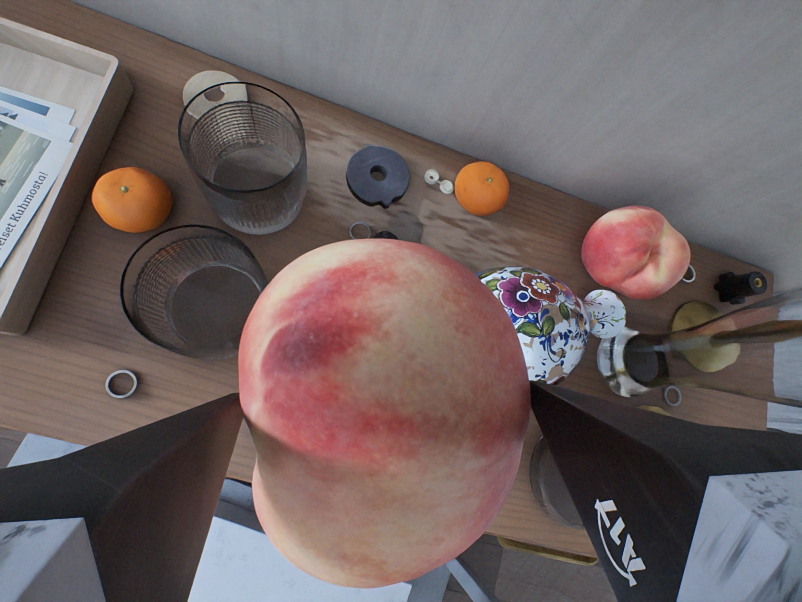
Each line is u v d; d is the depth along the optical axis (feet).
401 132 1.412
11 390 1.032
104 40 1.238
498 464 0.324
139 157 1.201
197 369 1.137
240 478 1.118
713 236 1.558
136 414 1.084
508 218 1.448
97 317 1.104
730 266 1.642
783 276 1.700
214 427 0.295
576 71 1.038
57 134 1.143
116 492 0.183
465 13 0.966
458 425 0.294
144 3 1.181
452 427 0.292
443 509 0.309
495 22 0.969
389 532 0.306
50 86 1.164
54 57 1.157
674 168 1.272
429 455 0.289
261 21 1.137
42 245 1.027
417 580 2.950
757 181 1.237
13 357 1.045
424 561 0.325
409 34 1.058
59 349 1.071
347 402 0.278
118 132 1.200
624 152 1.261
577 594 3.925
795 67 0.894
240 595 2.406
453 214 1.399
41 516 0.170
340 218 1.307
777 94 0.962
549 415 0.348
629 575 0.243
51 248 1.061
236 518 2.551
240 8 1.114
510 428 0.325
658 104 1.069
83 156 1.086
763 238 1.492
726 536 0.178
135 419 1.082
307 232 1.275
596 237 1.324
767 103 0.990
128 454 0.225
